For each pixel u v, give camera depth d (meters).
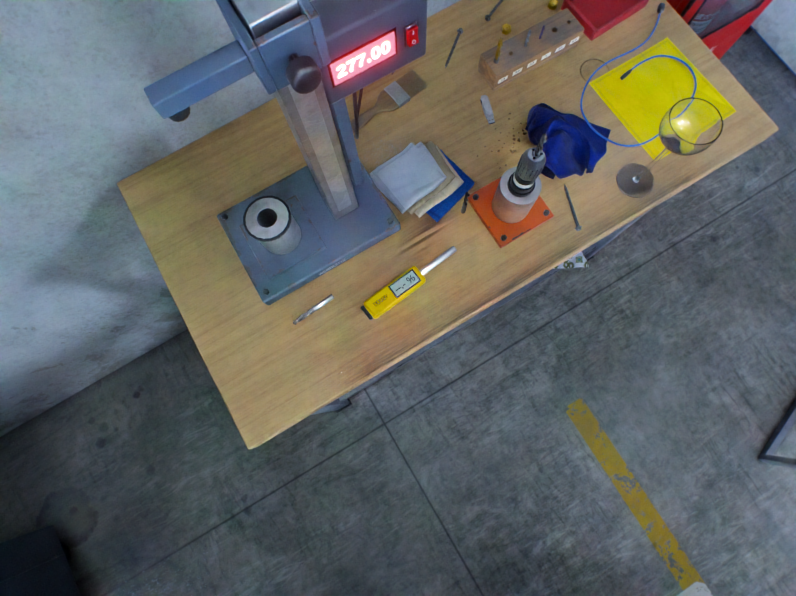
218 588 1.504
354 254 0.818
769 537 1.492
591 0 0.931
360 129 0.885
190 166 0.878
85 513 1.564
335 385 0.784
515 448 1.573
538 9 0.933
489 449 1.575
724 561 1.481
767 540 1.491
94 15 0.598
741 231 1.715
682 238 1.715
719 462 1.546
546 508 1.530
